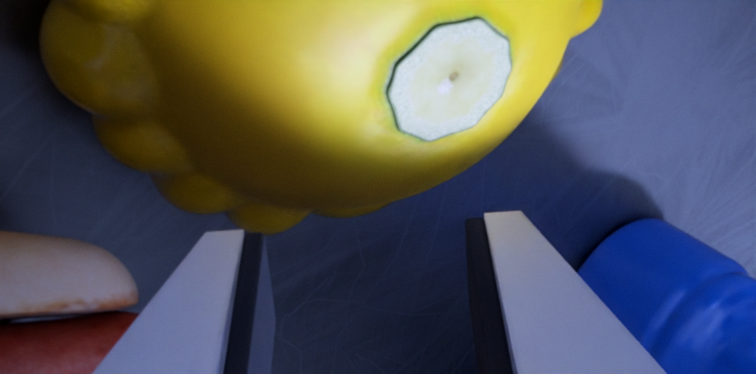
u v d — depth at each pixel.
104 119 0.223
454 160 0.232
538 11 0.219
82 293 0.214
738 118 0.372
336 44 0.203
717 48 0.349
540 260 0.131
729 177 0.383
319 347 0.305
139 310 0.266
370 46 0.205
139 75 0.212
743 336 0.337
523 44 0.220
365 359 0.318
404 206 0.301
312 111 0.210
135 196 0.252
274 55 0.204
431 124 0.217
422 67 0.209
